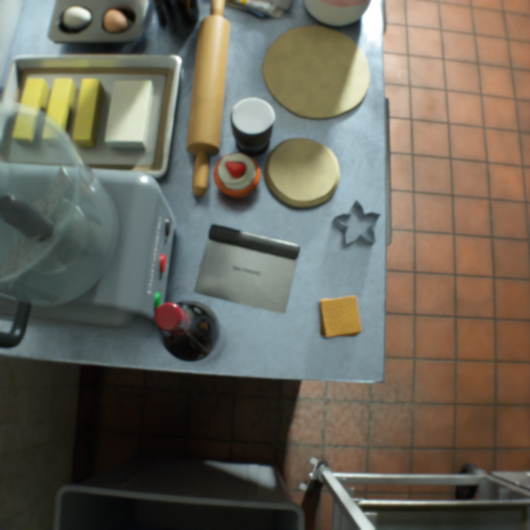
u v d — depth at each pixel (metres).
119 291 0.590
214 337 0.623
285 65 0.875
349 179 0.838
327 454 1.597
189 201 0.824
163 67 0.869
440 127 1.854
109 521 1.287
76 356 0.766
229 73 0.877
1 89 0.864
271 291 0.791
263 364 0.771
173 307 0.489
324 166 0.816
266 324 0.784
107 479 1.110
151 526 1.525
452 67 1.915
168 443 1.593
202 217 0.818
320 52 0.883
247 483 1.199
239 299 0.790
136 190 0.617
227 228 0.794
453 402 1.639
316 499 1.565
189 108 0.860
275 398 1.632
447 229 1.767
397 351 1.672
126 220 0.607
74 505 1.040
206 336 0.598
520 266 1.744
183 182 0.830
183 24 0.865
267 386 1.640
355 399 1.636
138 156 0.836
